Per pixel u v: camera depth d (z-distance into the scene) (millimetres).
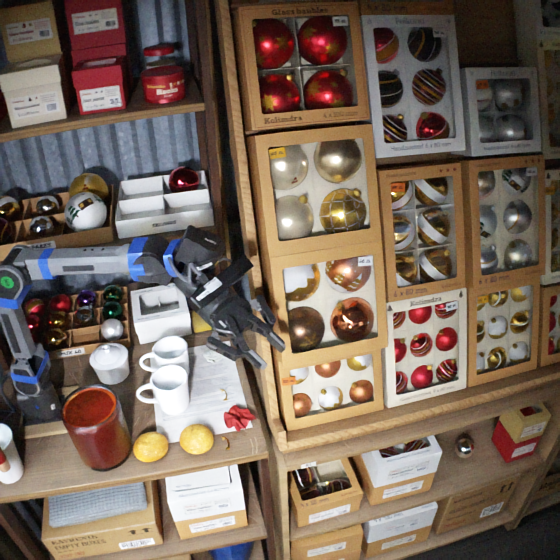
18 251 947
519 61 1109
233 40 998
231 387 1259
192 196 1310
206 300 850
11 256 932
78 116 1031
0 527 1214
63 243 1167
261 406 1314
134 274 914
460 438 1622
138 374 1299
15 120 995
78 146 1403
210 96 1055
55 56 1033
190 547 1319
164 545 1323
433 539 1689
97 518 1262
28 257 924
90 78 996
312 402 1174
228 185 1580
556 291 1220
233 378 1283
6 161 1367
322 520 1410
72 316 1469
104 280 1654
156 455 1074
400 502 1447
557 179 1149
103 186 1277
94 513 1274
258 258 1052
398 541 1631
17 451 1033
